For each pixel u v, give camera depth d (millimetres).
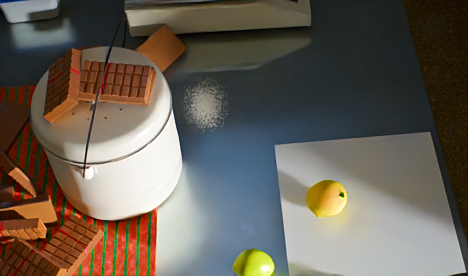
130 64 1129
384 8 1492
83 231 1227
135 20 1433
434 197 1246
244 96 1389
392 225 1222
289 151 1313
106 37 1491
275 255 1207
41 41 1494
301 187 1271
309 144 1319
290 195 1264
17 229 1190
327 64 1421
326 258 1196
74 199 1226
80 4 1546
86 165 1114
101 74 1119
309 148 1314
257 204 1261
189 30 1457
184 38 1478
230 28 1456
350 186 1267
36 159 1331
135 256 1215
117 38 1488
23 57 1473
